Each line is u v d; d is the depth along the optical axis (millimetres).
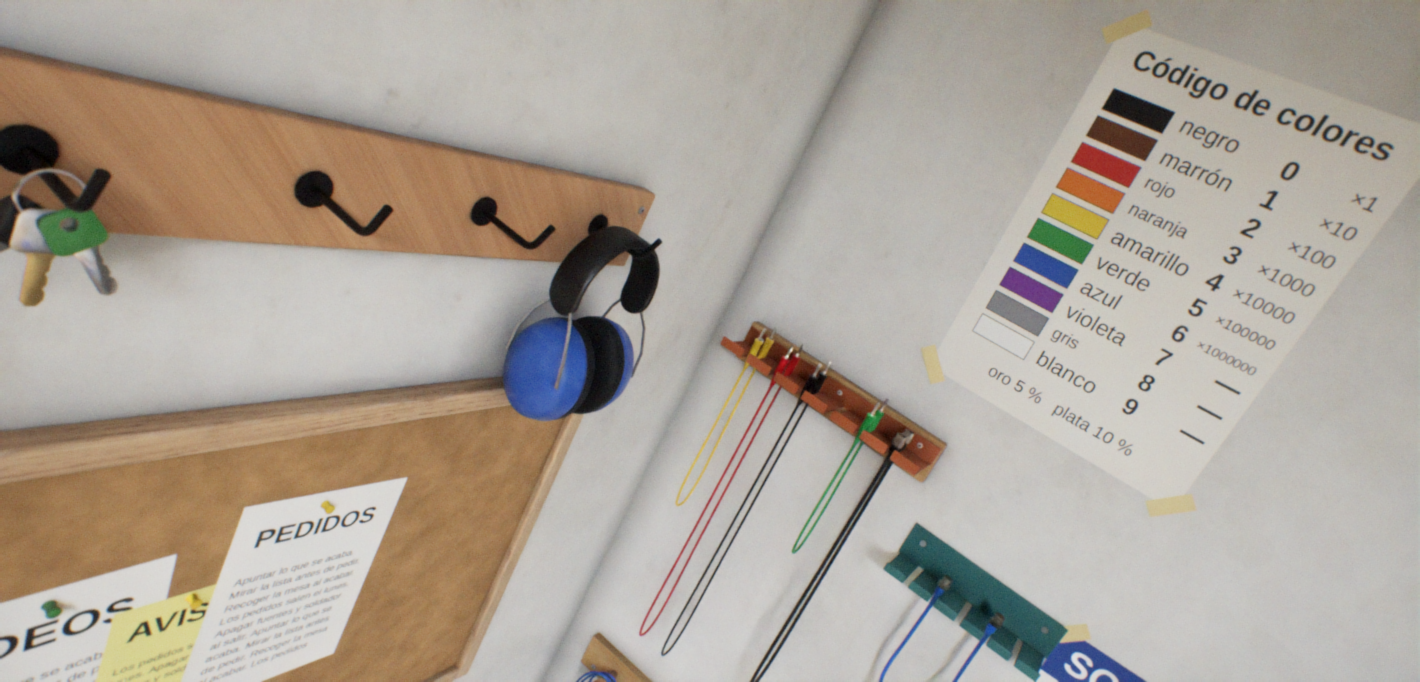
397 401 643
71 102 367
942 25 922
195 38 409
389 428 662
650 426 1095
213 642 631
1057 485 893
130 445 477
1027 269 893
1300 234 769
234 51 426
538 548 1027
